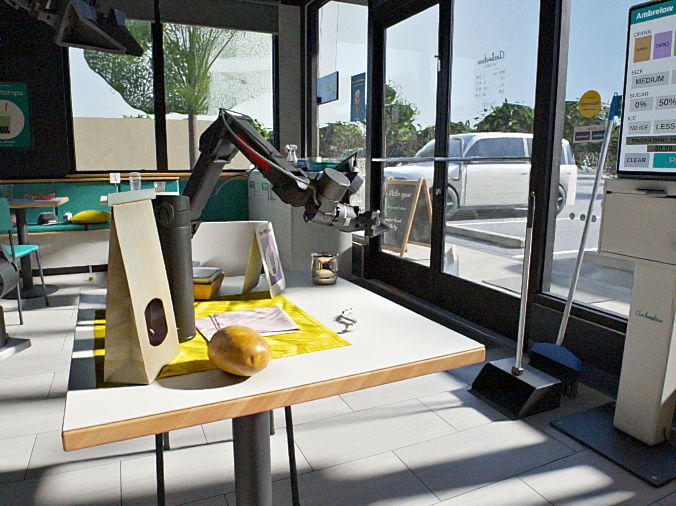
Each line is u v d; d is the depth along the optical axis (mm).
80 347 737
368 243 4264
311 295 1049
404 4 3496
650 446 1708
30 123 4455
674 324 1615
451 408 2037
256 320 861
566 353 2124
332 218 1027
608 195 1716
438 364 723
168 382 624
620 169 1714
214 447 1739
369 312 932
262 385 620
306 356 716
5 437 1754
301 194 1010
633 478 1547
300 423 1914
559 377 2175
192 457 1675
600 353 2175
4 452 1660
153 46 4806
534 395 1955
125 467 1606
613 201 1699
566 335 2348
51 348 2640
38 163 4547
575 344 2301
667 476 1531
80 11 578
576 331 2292
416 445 1764
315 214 1007
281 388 614
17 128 4421
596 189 2103
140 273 623
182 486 1518
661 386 1656
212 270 1088
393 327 846
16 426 1834
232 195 5379
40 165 4557
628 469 1583
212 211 5319
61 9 571
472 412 2002
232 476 1575
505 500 1459
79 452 1682
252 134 1055
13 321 3079
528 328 2606
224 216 5383
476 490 1509
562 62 2344
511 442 1777
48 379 2255
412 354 726
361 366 682
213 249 1662
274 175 1055
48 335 2840
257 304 975
